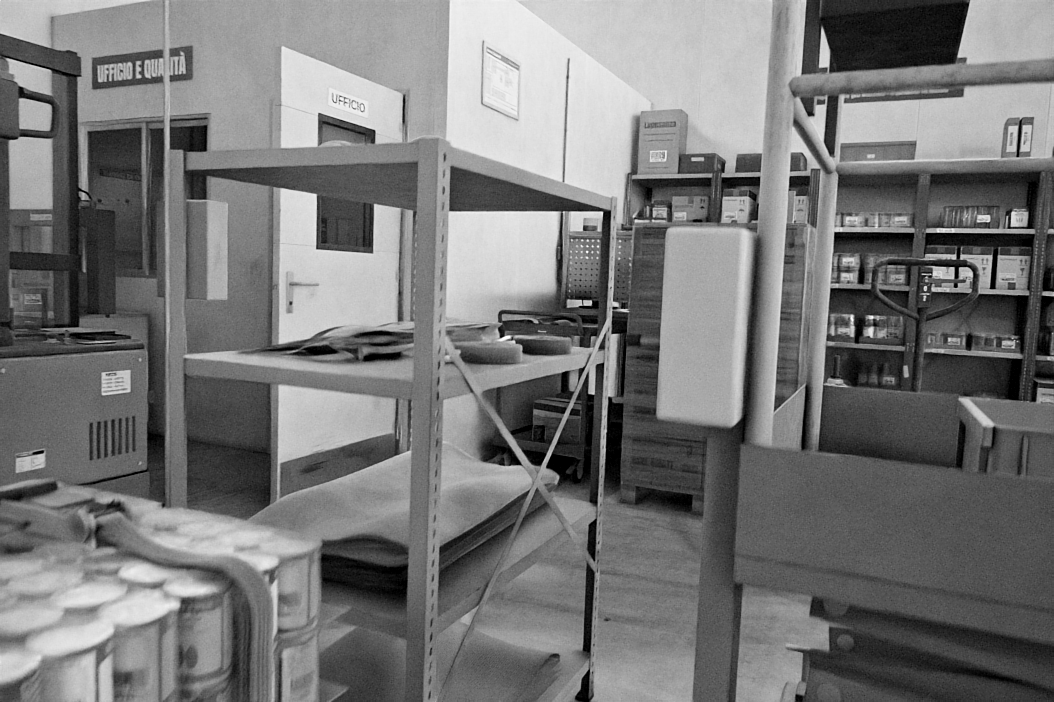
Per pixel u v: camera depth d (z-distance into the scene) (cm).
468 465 199.7
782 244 97.5
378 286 405.8
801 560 97.7
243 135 462.5
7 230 274.9
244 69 458.9
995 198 603.5
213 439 489.1
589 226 542.8
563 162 542.8
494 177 139.6
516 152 477.7
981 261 558.2
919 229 571.0
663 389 98.8
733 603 105.0
